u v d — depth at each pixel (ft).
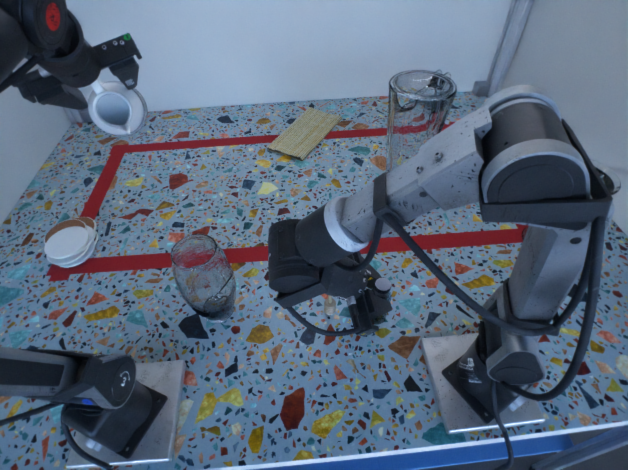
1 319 2.102
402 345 1.940
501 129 0.818
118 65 1.484
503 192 0.778
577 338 1.934
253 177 2.953
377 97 3.826
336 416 1.706
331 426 1.677
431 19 3.310
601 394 1.731
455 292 0.929
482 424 1.617
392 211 0.970
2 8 0.913
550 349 1.898
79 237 2.327
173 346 1.968
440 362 1.820
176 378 1.797
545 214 0.776
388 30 3.355
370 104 3.726
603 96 2.513
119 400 1.366
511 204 0.786
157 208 2.729
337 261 1.342
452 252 2.367
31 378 1.029
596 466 3.523
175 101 3.693
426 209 0.966
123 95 1.691
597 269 0.760
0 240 2.544
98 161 3.169
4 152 2.728
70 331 2.041
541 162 0.711
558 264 0.986
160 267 2.342
